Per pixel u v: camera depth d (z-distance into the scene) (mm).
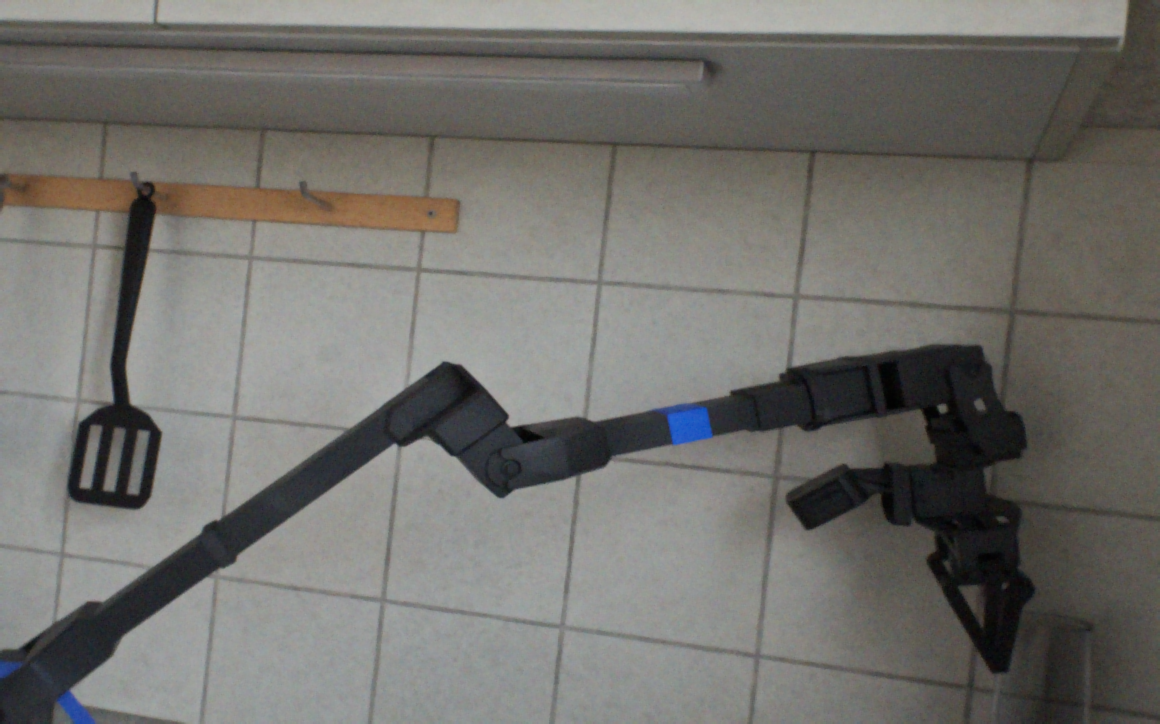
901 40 631
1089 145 921
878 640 951
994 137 852
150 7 733
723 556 982
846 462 958
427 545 1048
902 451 948
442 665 1043
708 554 986
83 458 1088
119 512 1127
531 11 671
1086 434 914
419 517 1050
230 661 1095
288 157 1087
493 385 1035
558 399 1020
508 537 1029
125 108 1044
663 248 998
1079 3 598
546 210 1024
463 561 1040
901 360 818
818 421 813
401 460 1055
